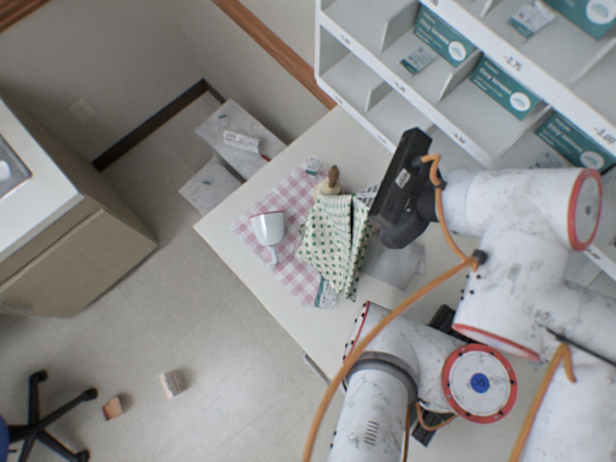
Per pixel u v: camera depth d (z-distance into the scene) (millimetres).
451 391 601
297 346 1721
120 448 1610
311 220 863
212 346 1719
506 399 598
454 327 388
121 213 1460
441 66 582
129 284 1790
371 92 678
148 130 1960
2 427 1197
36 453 1604
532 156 544
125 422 1636
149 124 1934
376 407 526
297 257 908
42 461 1596
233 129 1444
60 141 1554
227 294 1780
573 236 353
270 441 1619
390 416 522
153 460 1599
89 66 1480
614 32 412
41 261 1228
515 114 555
